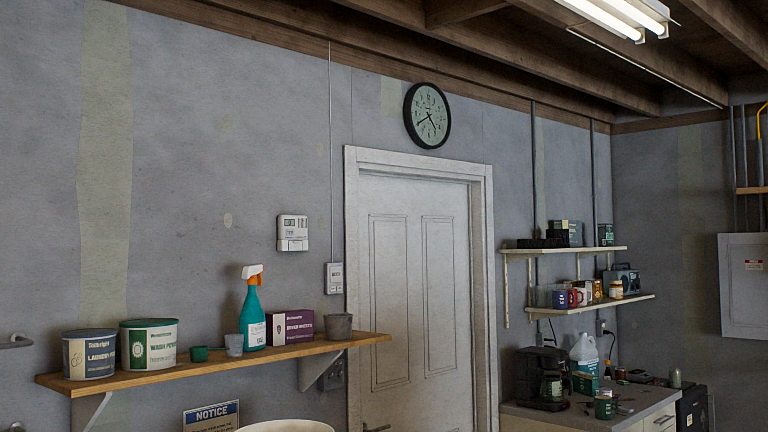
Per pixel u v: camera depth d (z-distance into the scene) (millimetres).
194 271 1973
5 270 1590
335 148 2435
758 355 3646
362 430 2465
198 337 1972
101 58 1791
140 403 1827
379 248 2690
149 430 1843
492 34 2662
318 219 2355
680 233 3963
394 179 2787
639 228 4144
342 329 2119
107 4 1811
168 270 1910
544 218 3590
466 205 3173
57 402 1664
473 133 3116
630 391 3382
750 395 3670
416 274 2866
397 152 2674
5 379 1579
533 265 3478
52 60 1695
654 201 4080
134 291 1830
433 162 2849
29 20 1658
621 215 4231
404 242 2816
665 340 4012
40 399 1635
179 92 1964
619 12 1830
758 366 3645
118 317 1792
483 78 3136
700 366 3863
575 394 3338
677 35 3003
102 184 1776
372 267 2660
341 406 2396
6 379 1580
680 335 3950
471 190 3180
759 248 3564
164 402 1881
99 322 1753
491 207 3174
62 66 1713
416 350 2842
